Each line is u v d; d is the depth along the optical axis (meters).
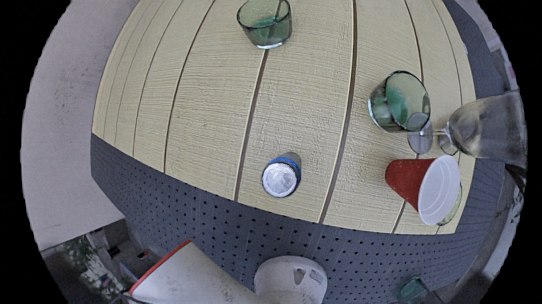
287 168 0.116
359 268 0.226
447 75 0.159
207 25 0.247
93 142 0.396
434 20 0.138
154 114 0.283
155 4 0.286
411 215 0.200
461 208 0.165
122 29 0.338
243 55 0.238
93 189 0.540
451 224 0.173
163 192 0.294
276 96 0.232
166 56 0.271
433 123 0.182
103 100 0.354
